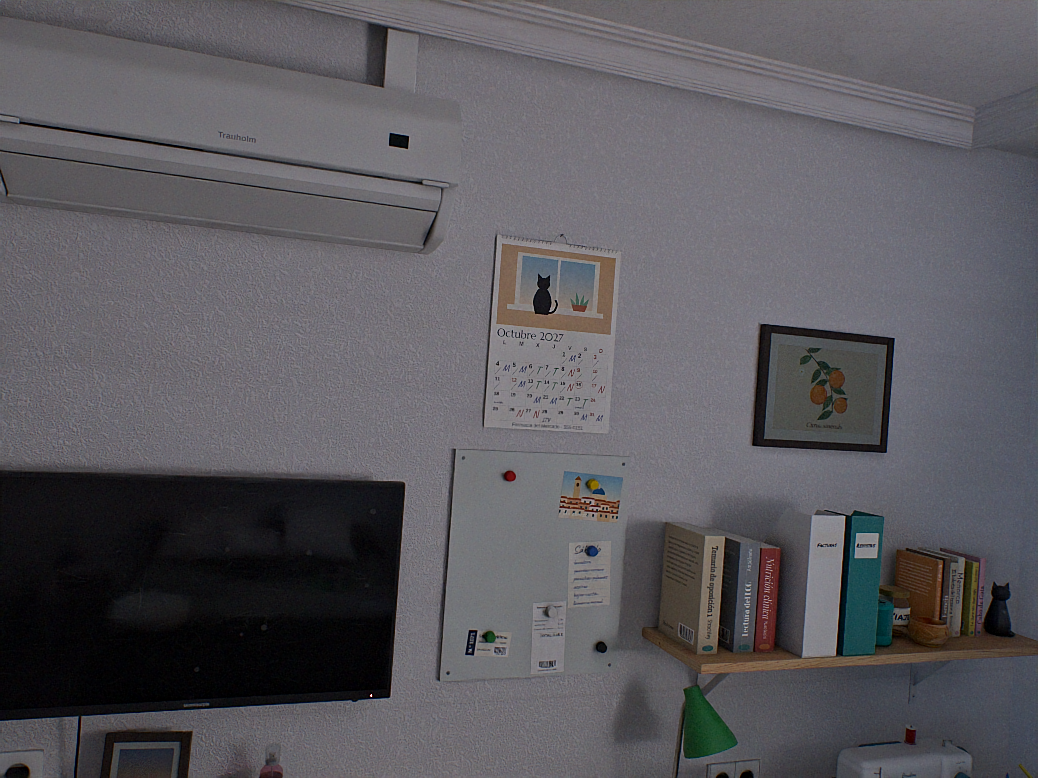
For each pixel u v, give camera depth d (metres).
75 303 1.549
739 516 2.043
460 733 1.815
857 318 2.150
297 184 1.498
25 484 1.448
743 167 2.027
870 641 1.864
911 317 2.209
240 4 1.636
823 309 2.114
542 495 1.856
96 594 1.489
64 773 1.558
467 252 1.799
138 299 1.585
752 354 2.046
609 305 1.908
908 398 2.211
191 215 1.539
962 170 2.258
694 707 1.808
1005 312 2.320
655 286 1.953
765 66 1.911
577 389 1.885
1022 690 2.324
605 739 1.932
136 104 1.387
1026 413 2.354
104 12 1.556
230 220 1.562
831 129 2.112
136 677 1.513
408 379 1.762
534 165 1.847
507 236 1.823
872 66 1.900
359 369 1.727
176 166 1.430
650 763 1.973
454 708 1.809
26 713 1.456
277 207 1.538
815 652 1.815
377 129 1.521
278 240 1.668
